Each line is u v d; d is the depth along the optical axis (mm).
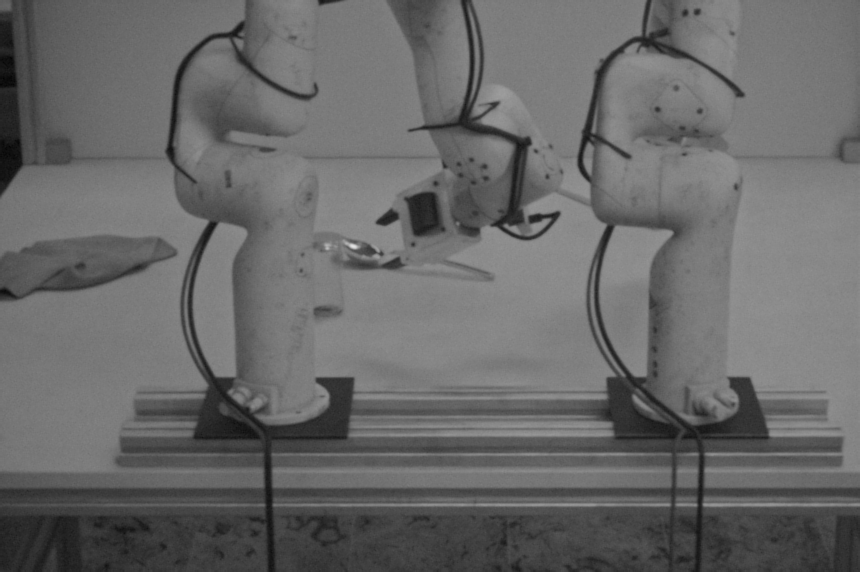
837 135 3664
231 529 4129
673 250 2422
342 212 3390
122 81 3642
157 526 4143
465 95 2471
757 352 2807
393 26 3607
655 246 3223
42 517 3693
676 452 2397
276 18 2360
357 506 2485
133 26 3610
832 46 3612
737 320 2921
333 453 2466
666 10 2704
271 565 2434
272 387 2462
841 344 2833
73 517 3864
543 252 3198
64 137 3677
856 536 3864
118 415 2616
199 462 2470
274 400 2466
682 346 2448
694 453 2462
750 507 2481
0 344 2847
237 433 2447
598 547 4049
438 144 2558
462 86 2515
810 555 4014
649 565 3978
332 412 2504
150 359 2793
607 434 2455
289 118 2387
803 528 4122
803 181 3540
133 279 3091
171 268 3137
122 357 2800
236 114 2398
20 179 3570
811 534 4098
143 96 3651
